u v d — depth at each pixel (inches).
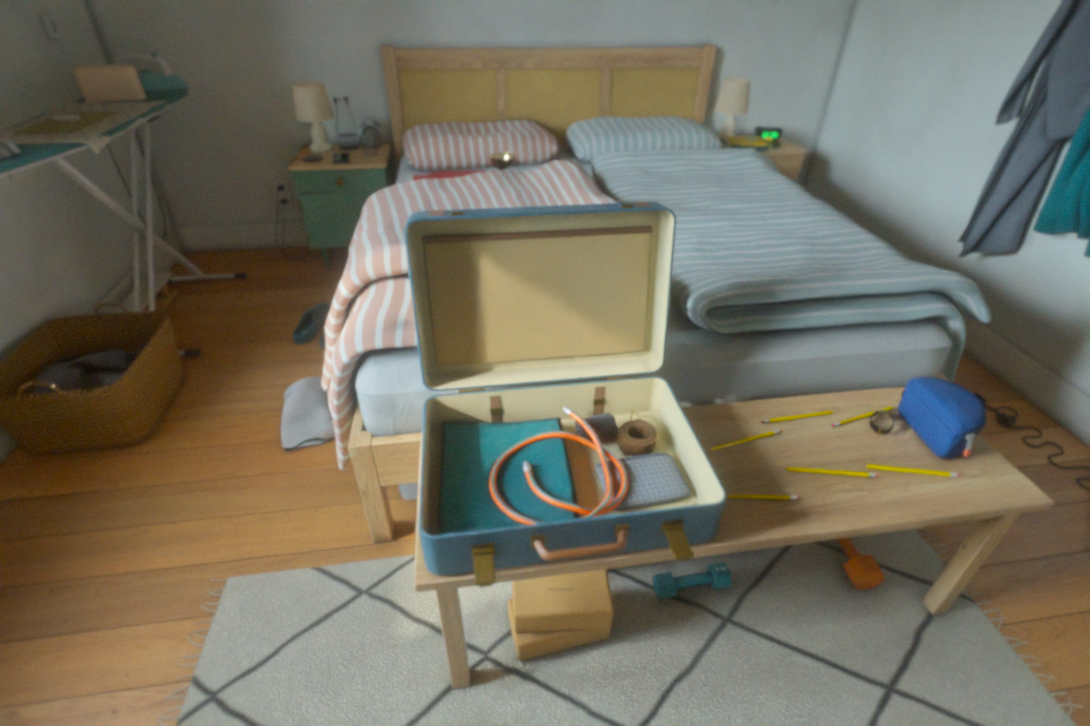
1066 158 72.17
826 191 128.52
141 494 67.40
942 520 44.83
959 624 55.43
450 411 49.84
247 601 56.23
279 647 52.57
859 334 59.57
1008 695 50.11
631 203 46.76
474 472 45.28
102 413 69.31
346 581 58.23
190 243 121.13
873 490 46.64
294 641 53.06
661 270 49.54
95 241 93.61
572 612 49.68
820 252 66.89
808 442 51.20
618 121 109.70
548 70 111.36
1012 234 83.01
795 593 57.86
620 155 93.52
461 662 47.33
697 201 80.36
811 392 61.10
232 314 101.27
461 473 44.99
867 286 57.47
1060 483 71.12
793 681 50.76
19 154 64.53
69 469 70.46
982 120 89.22
